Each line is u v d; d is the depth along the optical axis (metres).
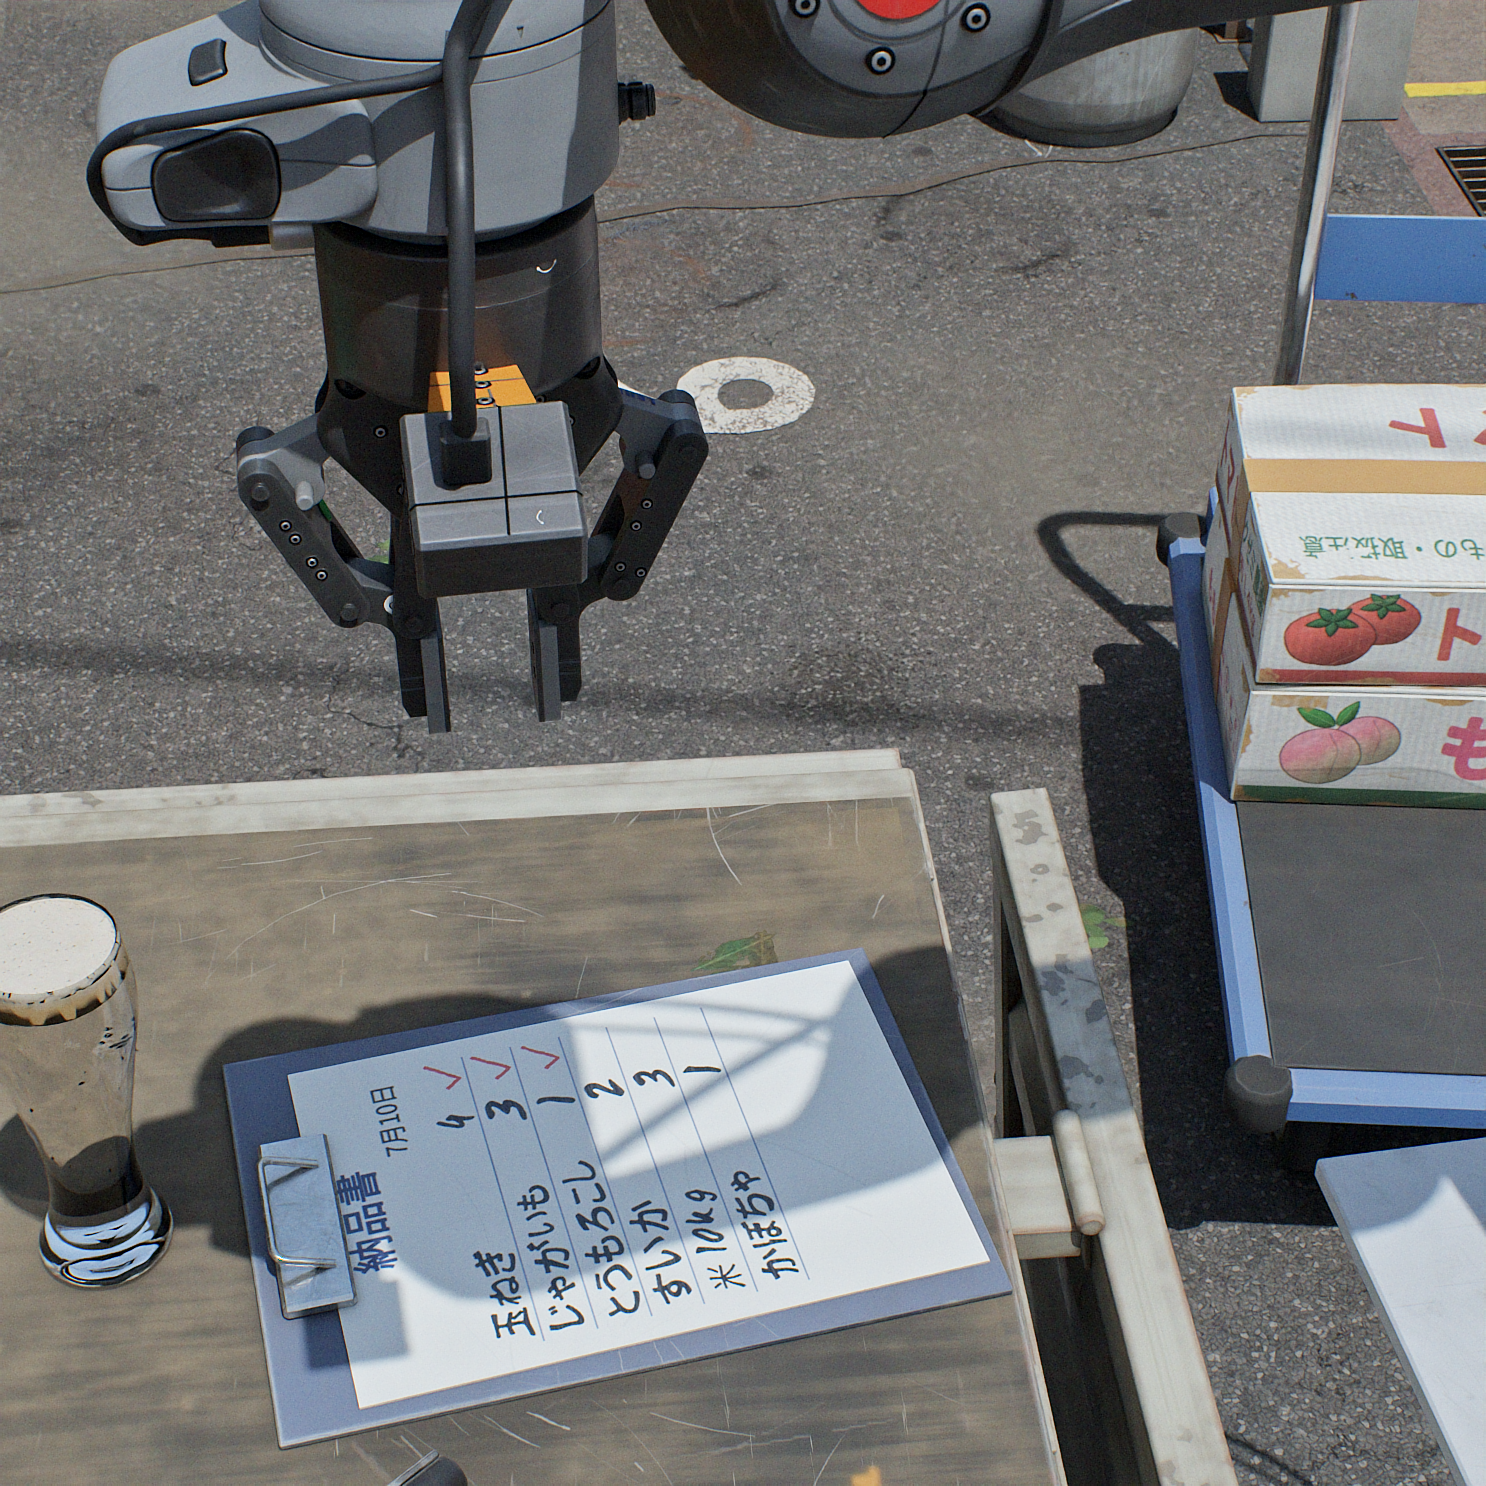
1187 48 3.468
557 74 0.639
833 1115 1.230
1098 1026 1.326
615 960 1.320
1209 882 2.084
